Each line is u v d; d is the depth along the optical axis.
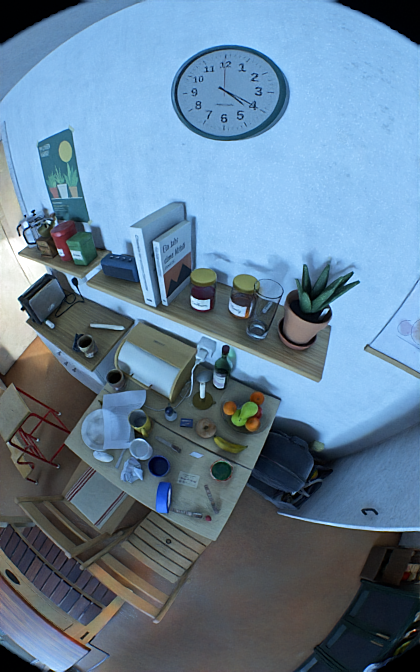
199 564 1.046
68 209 0.736
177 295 0.664
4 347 1.727
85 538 0.675
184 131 0.374
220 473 0.822
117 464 0.830
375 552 0.893
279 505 1.192
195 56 0.177
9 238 1.380
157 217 0.470
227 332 0.586
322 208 0.395
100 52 0.164
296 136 0.297
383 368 0.612
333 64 0.120
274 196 0.428
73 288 1.268
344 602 0.683
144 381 1.017
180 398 1.031
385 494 0.509
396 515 0.365
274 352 0.553
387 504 0.450
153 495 0.769
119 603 0.640
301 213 0.429
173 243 0.523
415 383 0.567
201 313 0.622
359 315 0.538
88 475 0.997
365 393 0.739
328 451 1.287
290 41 0.105
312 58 0.128
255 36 0.115
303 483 0.982
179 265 0.597
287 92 0.212
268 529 1.205
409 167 0.216
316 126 0.260
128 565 0.994
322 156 0.307
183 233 0.541
